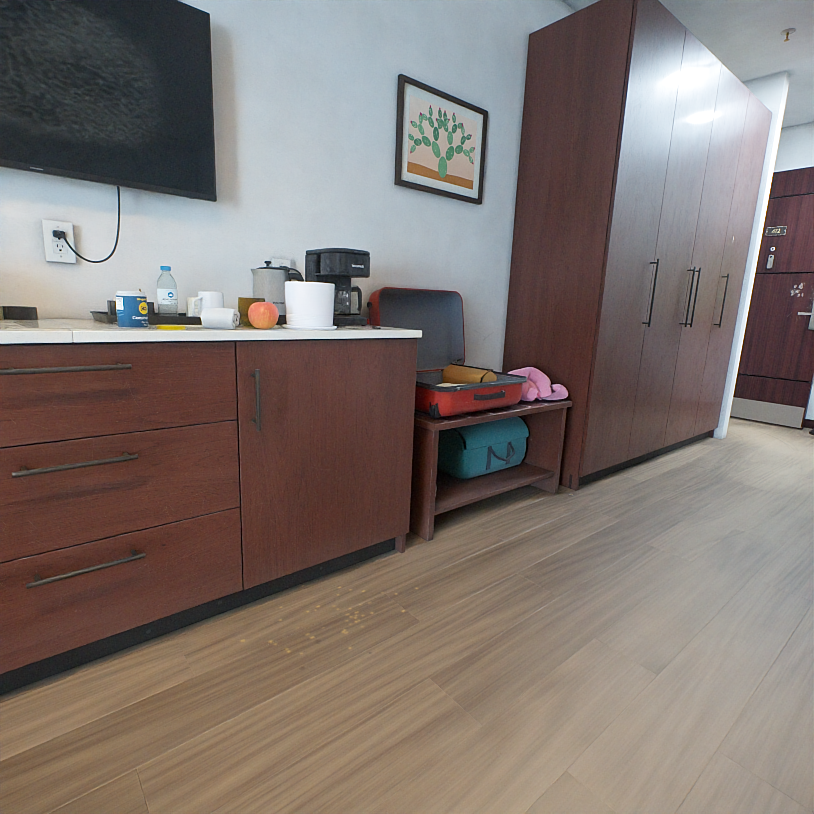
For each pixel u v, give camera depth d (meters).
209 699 1.139
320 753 1.014
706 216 2.951
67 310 1.479
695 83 2.562
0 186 1.333
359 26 1.918
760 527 2.208
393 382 1.639
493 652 1.334
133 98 1.428
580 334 2.458
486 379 2.125
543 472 2.470
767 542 2.062
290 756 1.005
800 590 1.704
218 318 1.274
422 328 2.364
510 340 2.802
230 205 1.727
